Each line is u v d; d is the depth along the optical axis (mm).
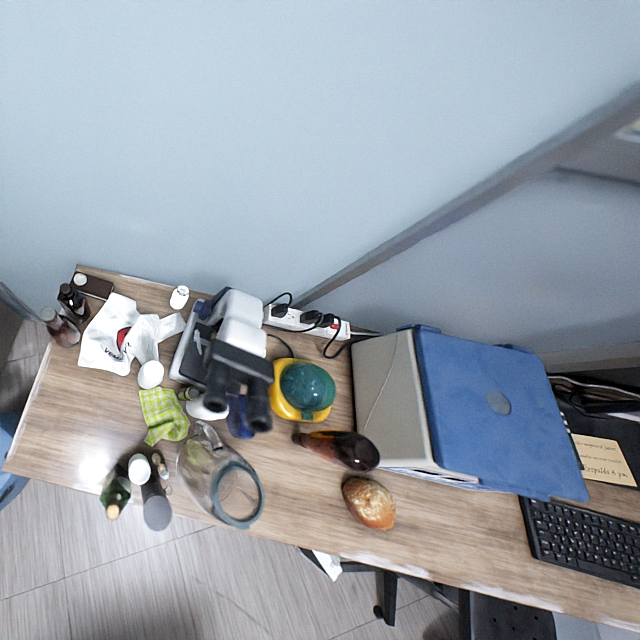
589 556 588
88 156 464
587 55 240
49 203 609
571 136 284
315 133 349
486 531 610
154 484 538
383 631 1319
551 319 592
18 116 423
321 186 417
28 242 807
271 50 284
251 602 1333
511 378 530
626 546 598
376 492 578
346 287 653
